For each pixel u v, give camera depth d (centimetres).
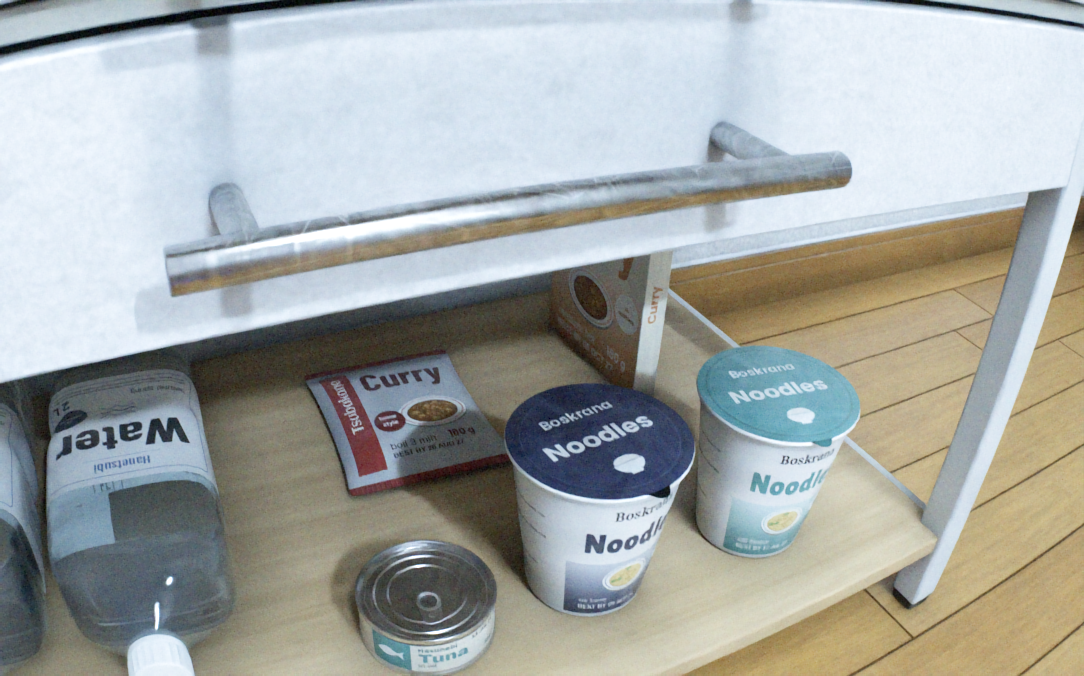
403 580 47.6
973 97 34.1
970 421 51.6
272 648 45.9
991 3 33.0
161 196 21.5
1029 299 45.7
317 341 73.3
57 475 44.0
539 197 21.9
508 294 83.0
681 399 68.8
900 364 89.0
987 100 34.6
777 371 53.1
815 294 101.4
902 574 59.4
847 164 26.2
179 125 20.8
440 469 59.6
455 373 69.3
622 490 43.3
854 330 94.6
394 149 24.0
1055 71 36.2
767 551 53.6
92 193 20.6
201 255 18.6
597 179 22.8
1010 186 38.6
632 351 66.6
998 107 35.3
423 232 20.7
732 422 48.5
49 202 20.1
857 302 100.4
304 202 23.6
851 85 30.5
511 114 25.1
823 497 59.2
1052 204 42.9
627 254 29.6
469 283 27.4
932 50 31.6
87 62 18.9
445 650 44.3
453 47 23.3
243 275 19.1
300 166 23.0
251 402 65.5
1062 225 43.3
